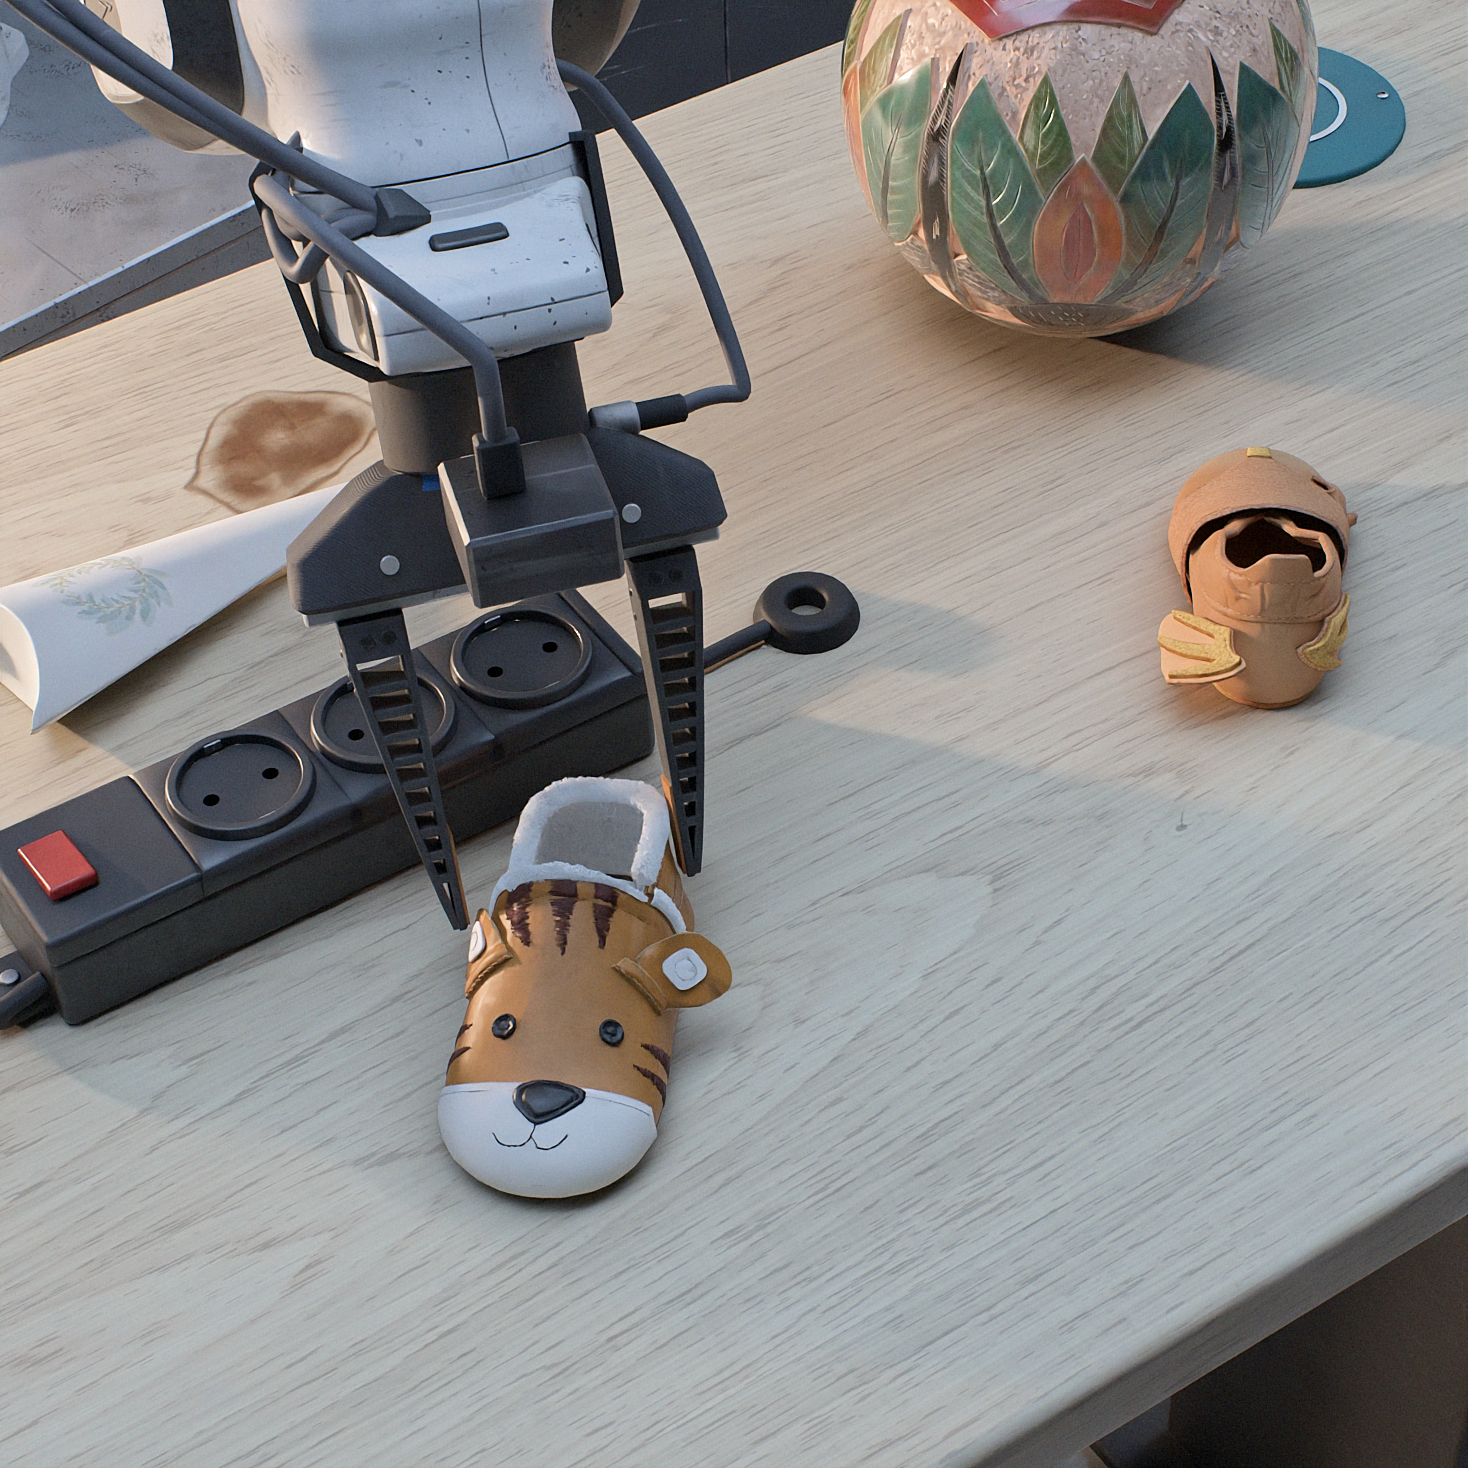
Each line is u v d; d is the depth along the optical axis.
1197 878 0.998
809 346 1.207
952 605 1.096
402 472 0.899
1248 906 0.989
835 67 1.350
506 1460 0.849
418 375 0.881
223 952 0.983
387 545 0.902
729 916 0.992
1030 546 1.117
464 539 0.823
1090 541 1.118
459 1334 0.879
